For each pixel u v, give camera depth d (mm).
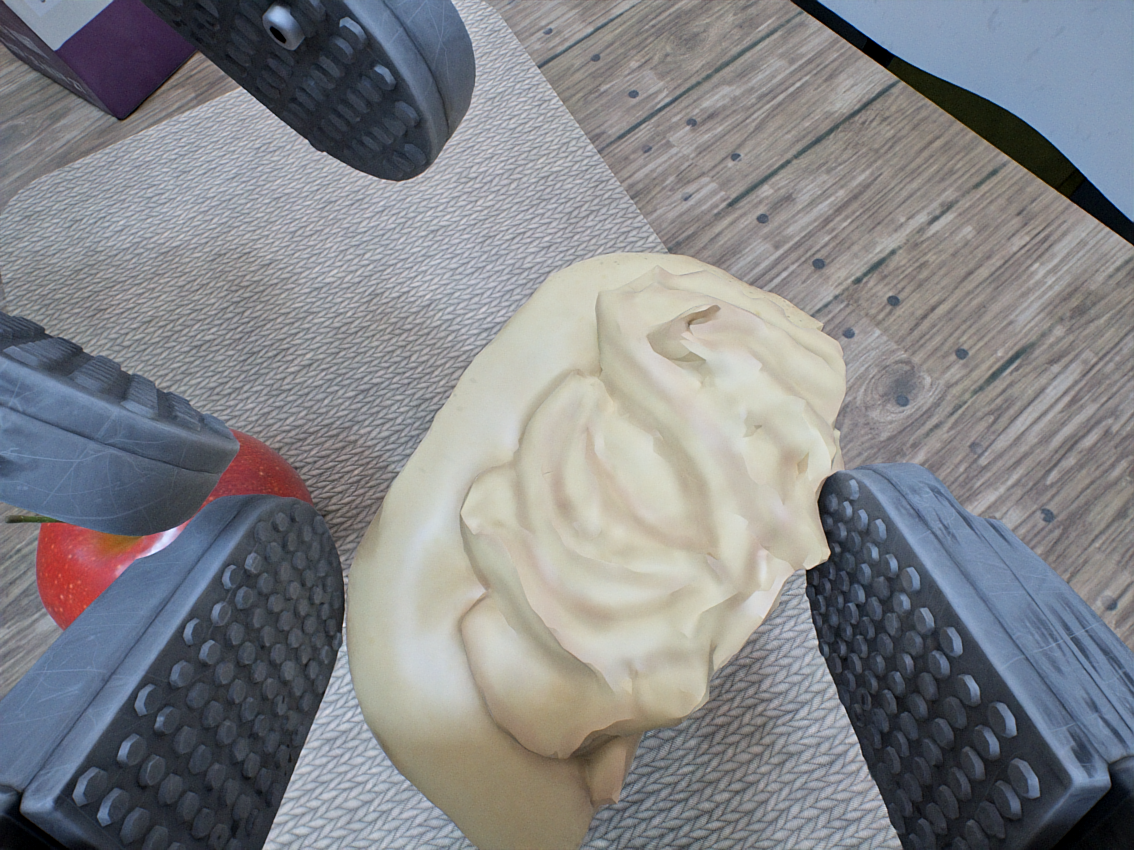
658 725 77
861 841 171
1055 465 204
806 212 245
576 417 104
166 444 51
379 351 237
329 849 182
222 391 237
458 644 98
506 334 115
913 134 254
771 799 177
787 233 243
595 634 83
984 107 560
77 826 51
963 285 229
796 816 175
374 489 218
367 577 101
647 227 246
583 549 89
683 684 80
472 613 96
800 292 234
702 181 255
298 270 253
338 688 197
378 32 55
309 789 187
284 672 83
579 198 254
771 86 269
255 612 77
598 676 81
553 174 259
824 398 93
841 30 993
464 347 235
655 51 281
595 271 119
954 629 59
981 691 55
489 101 276
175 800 61
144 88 293
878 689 76
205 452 56
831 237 241
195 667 66
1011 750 51
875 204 244
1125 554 193
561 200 254
